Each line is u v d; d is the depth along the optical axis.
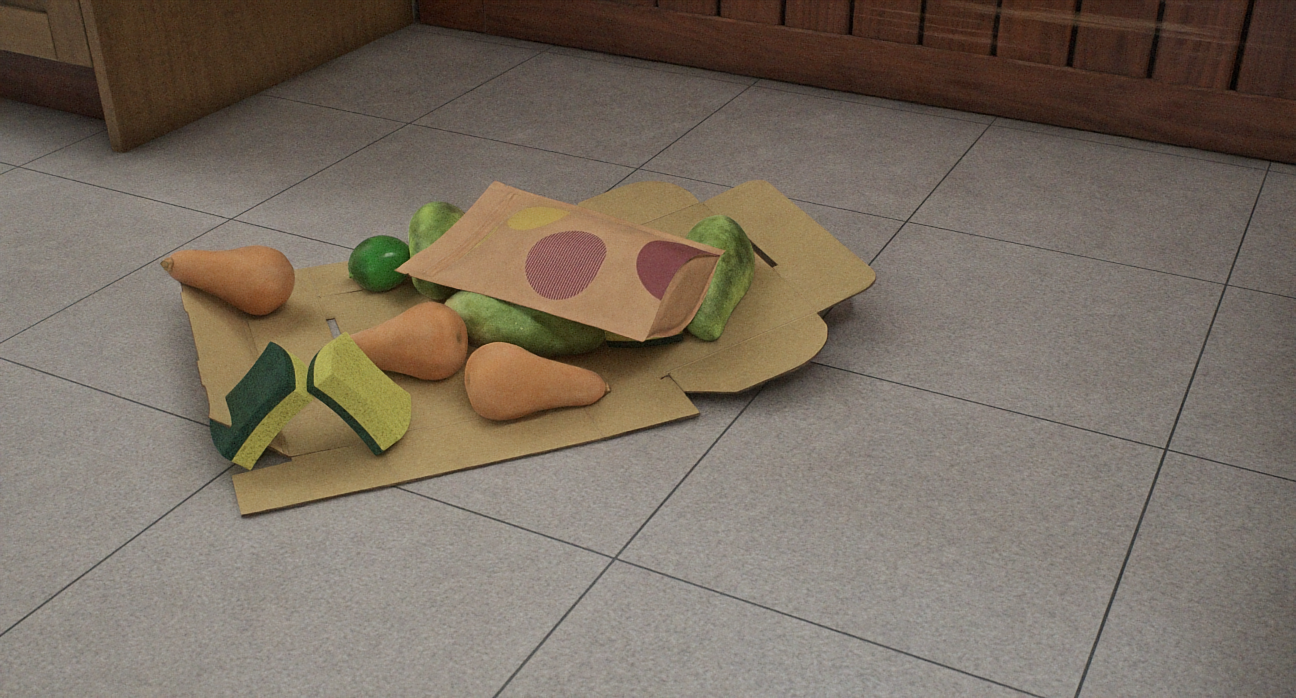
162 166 1.660
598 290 1.196
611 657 0.925
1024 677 0.907
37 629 0.951
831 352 1.271
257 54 1.861
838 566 1.006
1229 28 1.612
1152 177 1.618
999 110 1.781
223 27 1.794
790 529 1.044
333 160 1.674
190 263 1.258
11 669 0.917
